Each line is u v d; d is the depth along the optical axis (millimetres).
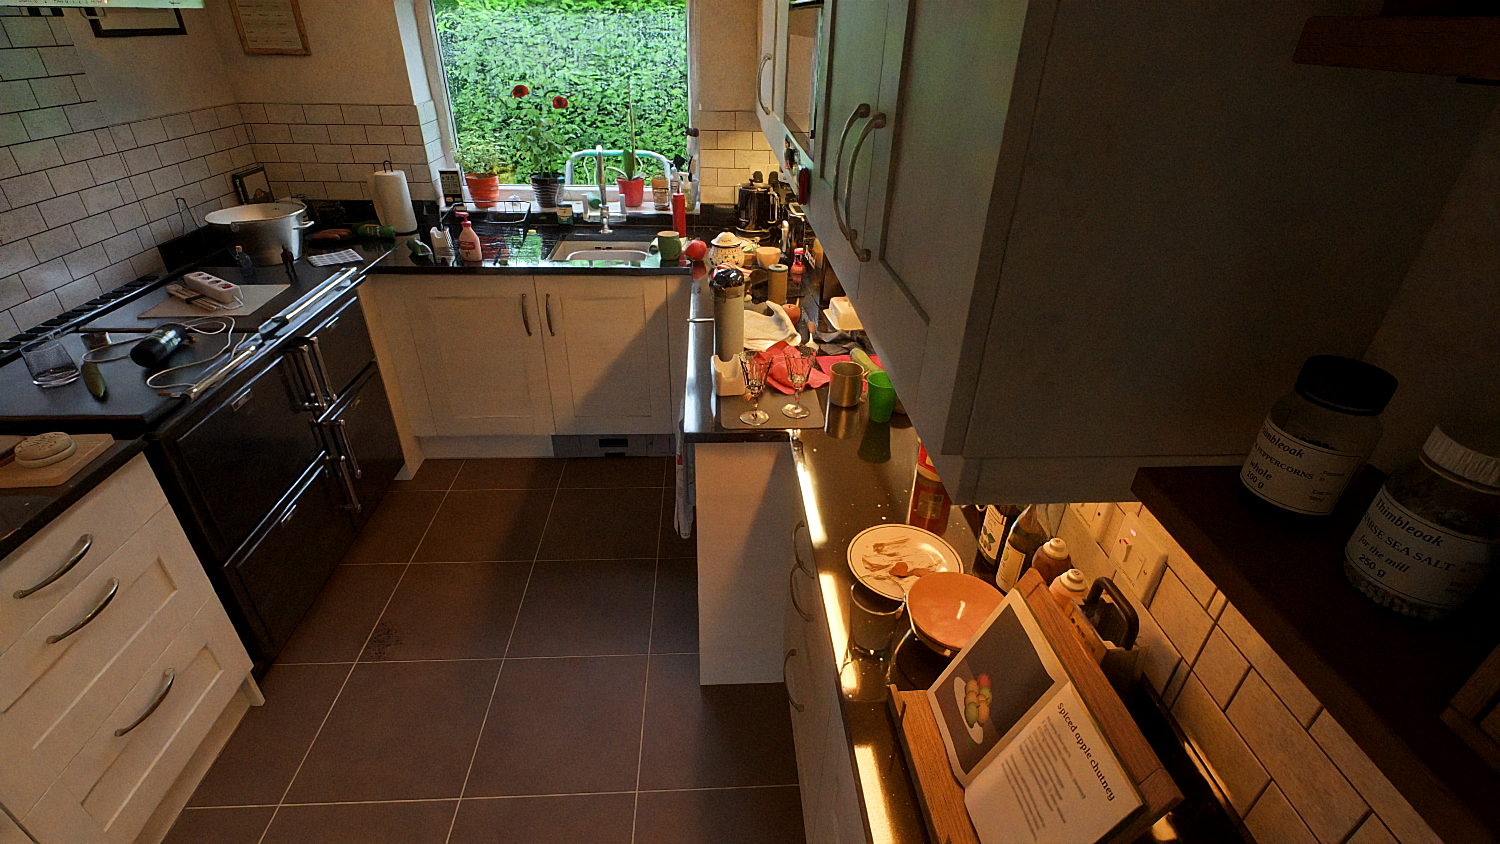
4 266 1826
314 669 2064
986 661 859
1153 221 516
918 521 1307
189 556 1655
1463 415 511
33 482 1317
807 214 1569
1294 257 538
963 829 793
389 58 2720
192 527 1693
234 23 2624
